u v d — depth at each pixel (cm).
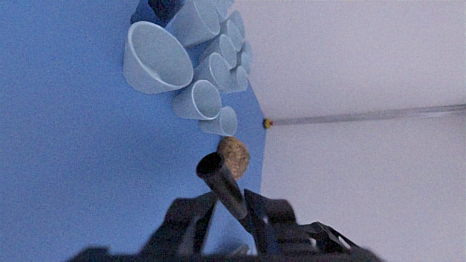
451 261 33.7
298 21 36.8
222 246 35.8
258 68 55.2
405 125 54.4
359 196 50.0
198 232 8.7
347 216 48.7
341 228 47.8
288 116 83.7
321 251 16.4
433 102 48.9
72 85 12.8
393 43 35.8
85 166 13.4
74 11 13.1
